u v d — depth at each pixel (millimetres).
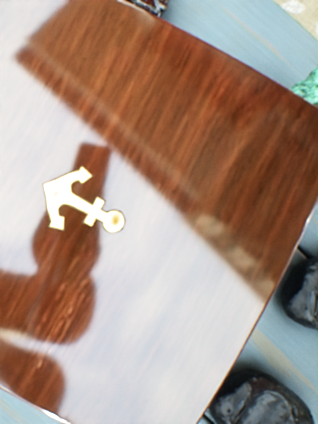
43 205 150
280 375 238
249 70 144
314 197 141
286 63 241
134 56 148
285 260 141
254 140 143
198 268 144
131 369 146
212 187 144
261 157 143
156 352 145
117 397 146
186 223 145
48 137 150
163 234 146
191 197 145
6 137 151
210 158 145
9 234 151
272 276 142
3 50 152
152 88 147
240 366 240
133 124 147
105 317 147
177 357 144
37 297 149
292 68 241
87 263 148
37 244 150
